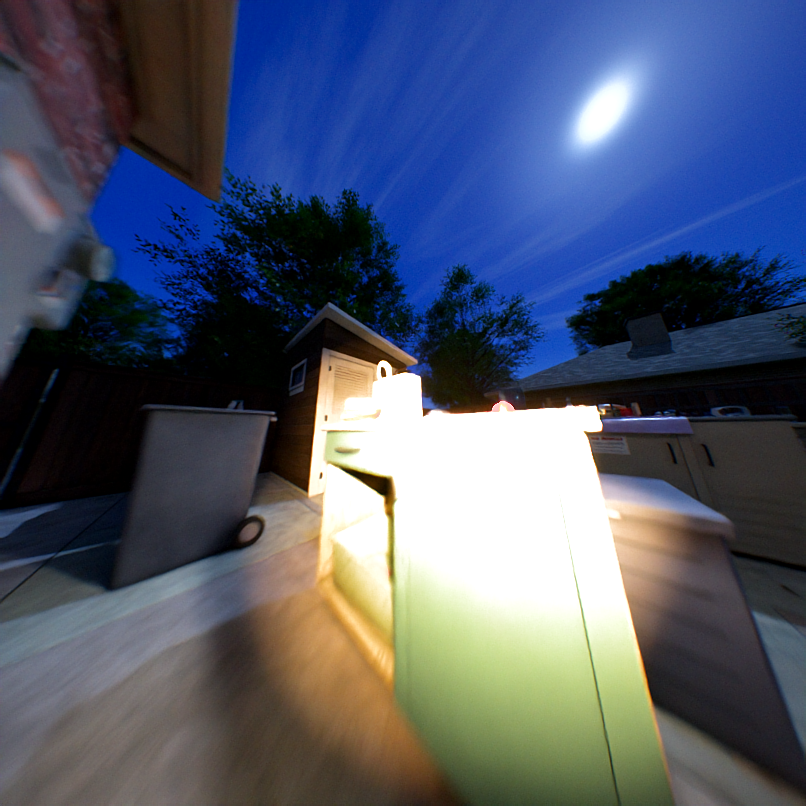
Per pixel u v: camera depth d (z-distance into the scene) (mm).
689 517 583
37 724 552
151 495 1131
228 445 1417
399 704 507
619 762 269
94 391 2619
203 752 503
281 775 468
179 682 643
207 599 959
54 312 727
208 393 3457
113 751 505
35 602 948
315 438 2578
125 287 21567
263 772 473
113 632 804
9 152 437
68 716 567
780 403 1489
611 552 305
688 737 522
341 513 1062
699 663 542
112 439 2658
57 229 588
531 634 356
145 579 1084
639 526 651
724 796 438
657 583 609
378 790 448
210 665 689
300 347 3730
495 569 412
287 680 646
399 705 507
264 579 1086
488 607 409
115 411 2713
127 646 751
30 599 965
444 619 468
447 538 496
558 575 344
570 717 308
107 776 468
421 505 567
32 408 2247
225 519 1361
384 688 625
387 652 626
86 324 18076
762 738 472
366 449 797
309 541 1455
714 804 429
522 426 405
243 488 1455
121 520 1813
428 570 518
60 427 2404
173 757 495
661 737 522
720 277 12609
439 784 455
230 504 1390
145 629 815
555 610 339
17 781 462
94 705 590
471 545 453
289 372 3976
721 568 542
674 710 555
